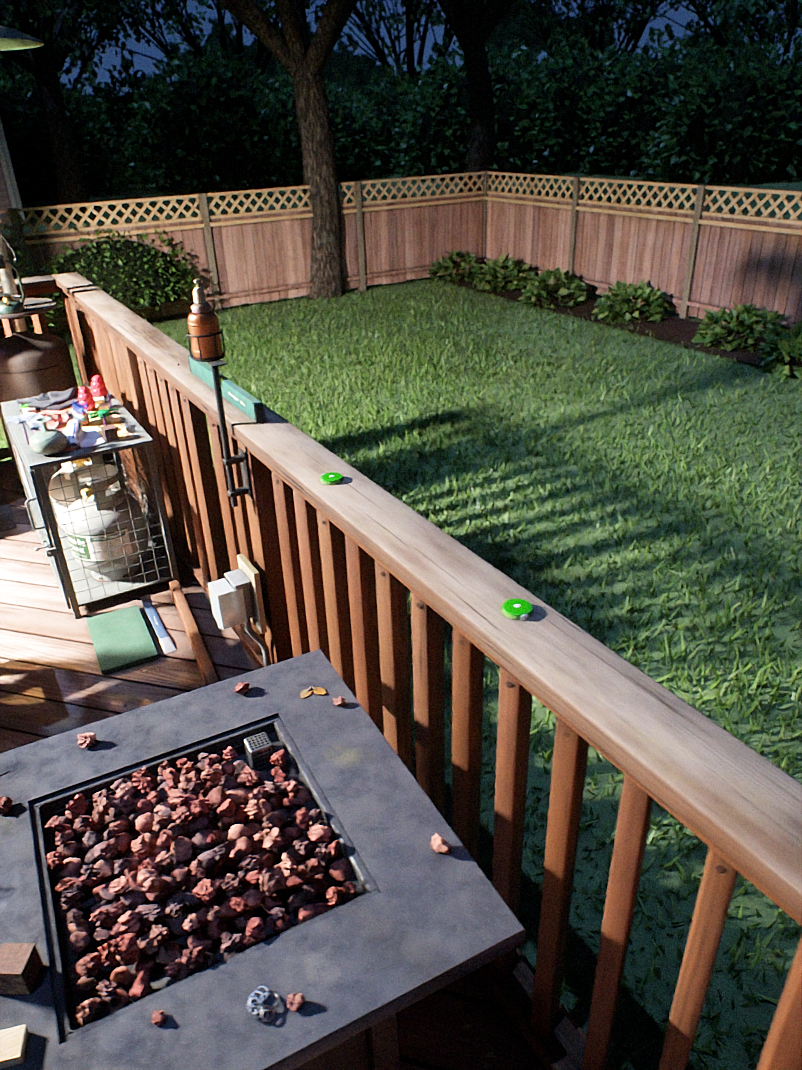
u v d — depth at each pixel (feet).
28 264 29.470
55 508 11.432
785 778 3.170
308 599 6.914
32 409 10.840
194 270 33.746
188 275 34.456
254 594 7.766
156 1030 3.471
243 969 3.707
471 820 5.422
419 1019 5.617
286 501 6.870
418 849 4.278
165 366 8.798
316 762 4.879
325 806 4.593
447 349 28.918
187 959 3.734
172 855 4.242
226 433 7.084
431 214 39.317
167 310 34.586
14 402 11.333
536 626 4.155
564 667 3.843
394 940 3.812
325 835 4.383
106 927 3.983
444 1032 5.532
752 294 28.889
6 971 3.563
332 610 6.487
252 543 7.868
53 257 31.084
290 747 5.032
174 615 10.311
